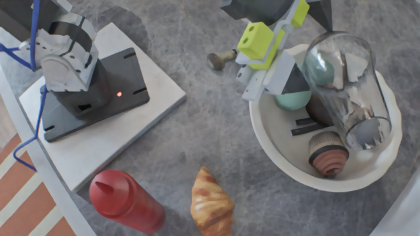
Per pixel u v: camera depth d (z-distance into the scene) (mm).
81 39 376
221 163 497
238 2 268
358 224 452
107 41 575
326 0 324
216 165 496
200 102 536
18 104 556
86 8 643
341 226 453
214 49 576
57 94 448
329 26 352
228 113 527
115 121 510
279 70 296
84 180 479
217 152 503
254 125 454
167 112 525
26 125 541
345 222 454
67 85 431
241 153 501
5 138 1370
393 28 595
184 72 560
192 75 557
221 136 513
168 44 585
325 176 440
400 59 563
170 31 598
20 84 575
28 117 524
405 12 617
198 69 561
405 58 564
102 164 488
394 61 561
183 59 571
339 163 426
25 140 529
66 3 354
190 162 499
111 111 505
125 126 505
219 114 527
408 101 527
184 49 579
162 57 575
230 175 489
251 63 299
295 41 579
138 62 539
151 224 406
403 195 440
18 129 538
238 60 310
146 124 505
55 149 496
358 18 604
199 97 540
